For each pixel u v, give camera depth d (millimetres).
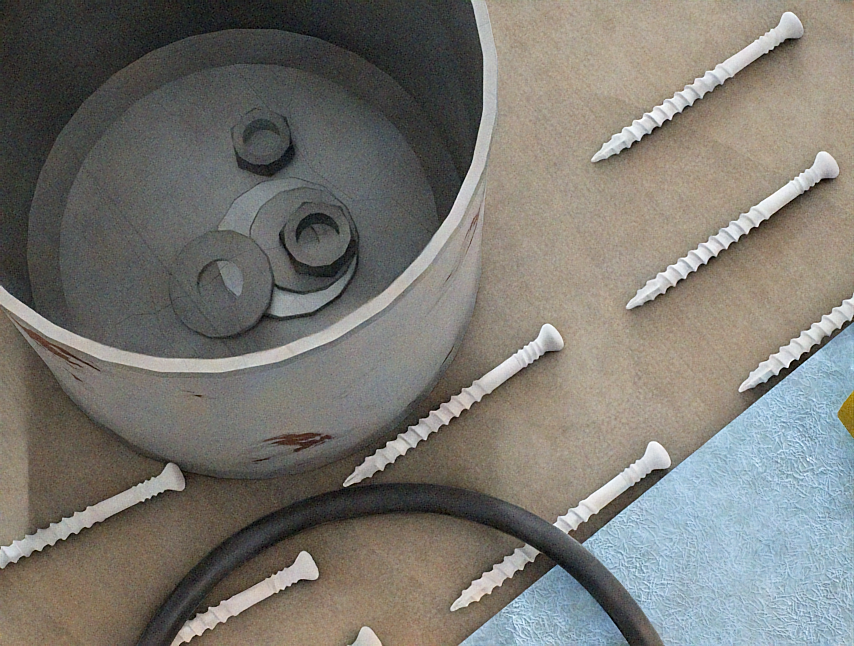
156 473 465
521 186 479
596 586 449
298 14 465
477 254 442
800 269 475
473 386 466
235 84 480
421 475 465
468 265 418
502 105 484
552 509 463
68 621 457
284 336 467
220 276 470
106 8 443
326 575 460
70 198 474
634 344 471
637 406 468
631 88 484
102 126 477
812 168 476
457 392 469
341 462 465
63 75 453
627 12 489
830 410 464
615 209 478
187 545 461
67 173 474
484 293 474
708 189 479
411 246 472
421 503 456
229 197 474
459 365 470
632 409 468
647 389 469
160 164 476
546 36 487
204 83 480
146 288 470
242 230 470
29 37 425
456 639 457
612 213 478
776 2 489
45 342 377
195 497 463
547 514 463
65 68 452
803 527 458
